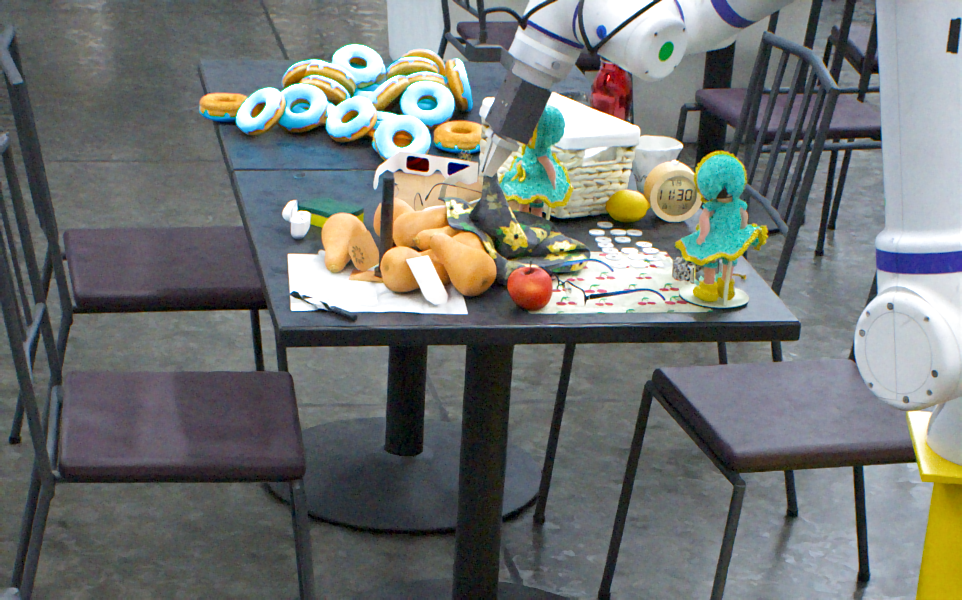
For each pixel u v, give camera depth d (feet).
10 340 11.007
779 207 20.841
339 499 14.663
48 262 14.822
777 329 11.078
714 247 11.005
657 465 15.620
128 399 12.169
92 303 13.649
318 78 13.723
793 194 14.364
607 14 10.725
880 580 14.216
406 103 13.712
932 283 9.655
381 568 13.980
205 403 12.177
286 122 13.472
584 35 10.782
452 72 13.967
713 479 15.461
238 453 11.613
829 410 12.579
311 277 11.250
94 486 14.814
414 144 12.995
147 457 11.513
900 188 9.654
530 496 14.928
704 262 11.000
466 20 21.823
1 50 13.360
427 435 15.566
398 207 11.671
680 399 12.650
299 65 14.020
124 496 14.702
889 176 9.701
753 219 20.477
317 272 11.326
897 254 9.700
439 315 10.879
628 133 12.247
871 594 14.034
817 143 13.932
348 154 13.199
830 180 19.528
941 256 9.612
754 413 12.478
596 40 10.800
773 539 14.664
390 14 24.965
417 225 11.469
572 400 16.587
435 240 11.168
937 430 10.484
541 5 10.781
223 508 14.623
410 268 10.956
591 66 19.639
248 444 11.722
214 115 13.614
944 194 9.579
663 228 12.278
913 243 9.643
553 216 12.360
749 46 22.453
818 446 12.131
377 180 12.575
